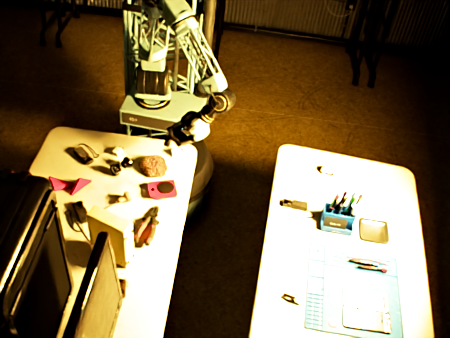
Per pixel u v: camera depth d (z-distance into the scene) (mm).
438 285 2507
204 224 2627
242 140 3147
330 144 3221
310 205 1955
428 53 4127
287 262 1745
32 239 1111
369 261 1785
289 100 3517
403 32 4053
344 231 1845
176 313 2236
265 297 1633
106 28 3952
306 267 1739
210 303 2294
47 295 1286
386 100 3669
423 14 3931
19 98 3199
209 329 2198
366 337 1559
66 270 1437
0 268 1015
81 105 3216
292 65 3858
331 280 1708
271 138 3194
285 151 2167
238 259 2491
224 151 3054
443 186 3059
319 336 1551
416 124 3498
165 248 1728
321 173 2094
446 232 2781
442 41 4078
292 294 1653
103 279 1245
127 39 2174
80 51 3672
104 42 3797
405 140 3348
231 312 2273
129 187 1912
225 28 4128
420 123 3513
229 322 2235
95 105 3232
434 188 3036
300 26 4083
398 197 2044
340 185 2055
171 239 1759
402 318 1629
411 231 1916
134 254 1695
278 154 2150
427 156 3253
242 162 3003
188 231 2582
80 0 4023
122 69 3560
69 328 1051
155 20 1951
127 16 2095
